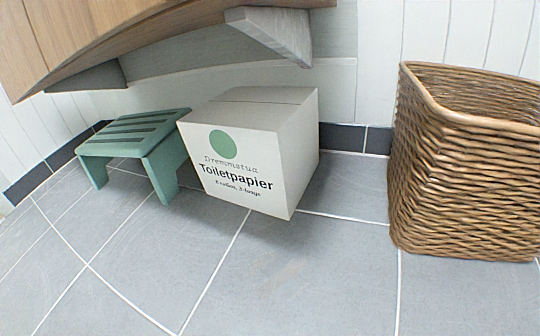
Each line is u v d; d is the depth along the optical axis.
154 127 0.489
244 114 0.354
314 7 0.337
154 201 0.504
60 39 0.133
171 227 0.428
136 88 0.702
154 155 0.437
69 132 0.796
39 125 0.653
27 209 0.547
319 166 0.527
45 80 0.232
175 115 0.531
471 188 0.184
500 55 0.265
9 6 0.130
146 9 0.094
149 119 0.549
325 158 0.549
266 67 0.492
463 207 0.204
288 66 0.471
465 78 0.298
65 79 0.483
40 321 0.236
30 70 0.197
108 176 0.613
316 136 0.474
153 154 0.434
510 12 0.211
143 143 0.424
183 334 0.250
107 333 0.242
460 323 0.192
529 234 0.181
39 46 0.156
